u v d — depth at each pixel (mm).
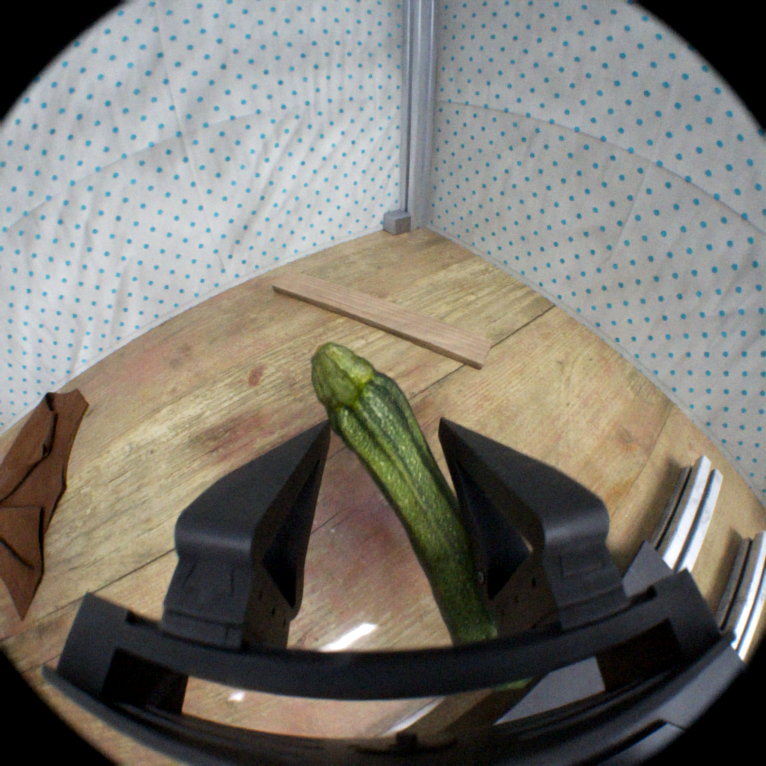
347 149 398
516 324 388
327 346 115
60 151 164
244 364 349
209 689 148
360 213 501
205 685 150
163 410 310
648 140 185
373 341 368
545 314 403
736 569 157
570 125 246
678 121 144
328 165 402
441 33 268
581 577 51
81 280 279
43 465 248
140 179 257
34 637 126
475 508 98
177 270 372
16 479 221
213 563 54
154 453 276
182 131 249
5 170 123
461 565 100
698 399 270
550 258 384
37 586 163
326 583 212
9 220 161
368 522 243
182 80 202
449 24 248
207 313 413
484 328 382
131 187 256
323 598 204
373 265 473
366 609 200
